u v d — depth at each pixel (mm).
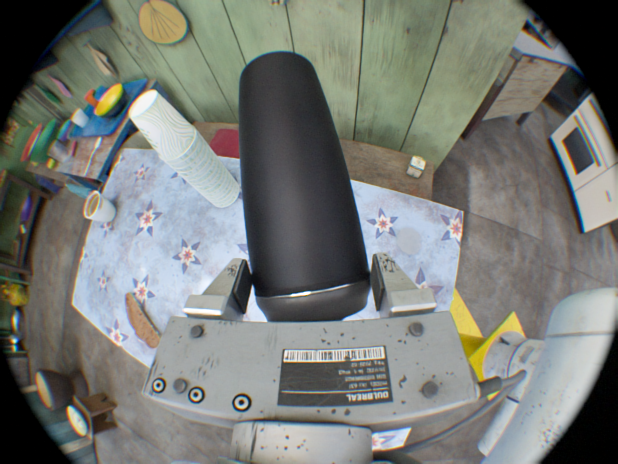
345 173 154
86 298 559
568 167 1093
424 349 81
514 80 758
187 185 601
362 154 915
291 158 137
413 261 497
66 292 1405
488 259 1164
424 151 927
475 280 1147
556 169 1227
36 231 1672
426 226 512
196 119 1140
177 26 515
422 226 513
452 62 477
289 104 142
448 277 480
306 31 539
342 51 586
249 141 149
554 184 1203
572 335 55
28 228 1425
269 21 518
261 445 55
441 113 690
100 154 704
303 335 93
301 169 136
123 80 818
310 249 130
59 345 1294
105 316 538
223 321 101
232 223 560
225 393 74
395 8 383
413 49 493
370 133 942
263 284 140
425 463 896
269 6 461
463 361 73
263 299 141
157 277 548
